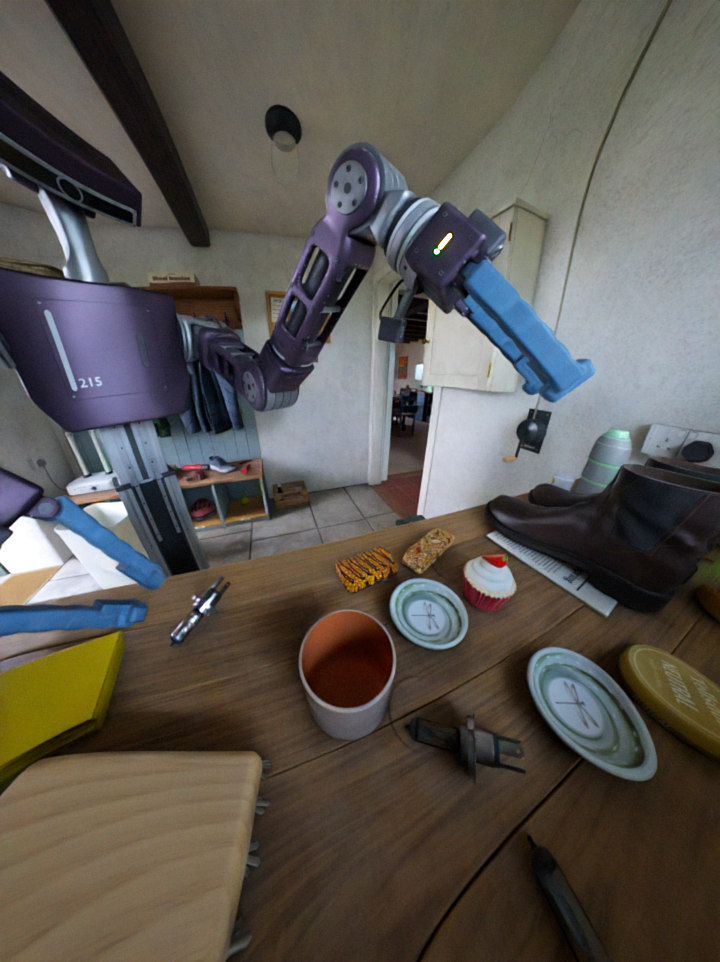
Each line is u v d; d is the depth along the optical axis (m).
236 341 0.499
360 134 0.766
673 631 0.240
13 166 0.259
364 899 0.111
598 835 0.128
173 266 1.364
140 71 0.594
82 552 1.098
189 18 0.540
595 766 0.151
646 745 0.147
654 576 0.243
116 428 0.547
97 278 0.361
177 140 0.758
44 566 1.372
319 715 0.158
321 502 2.267
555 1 0.533
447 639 0.246
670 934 0.112
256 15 0.529
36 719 0.158
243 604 0.301
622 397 0.585
